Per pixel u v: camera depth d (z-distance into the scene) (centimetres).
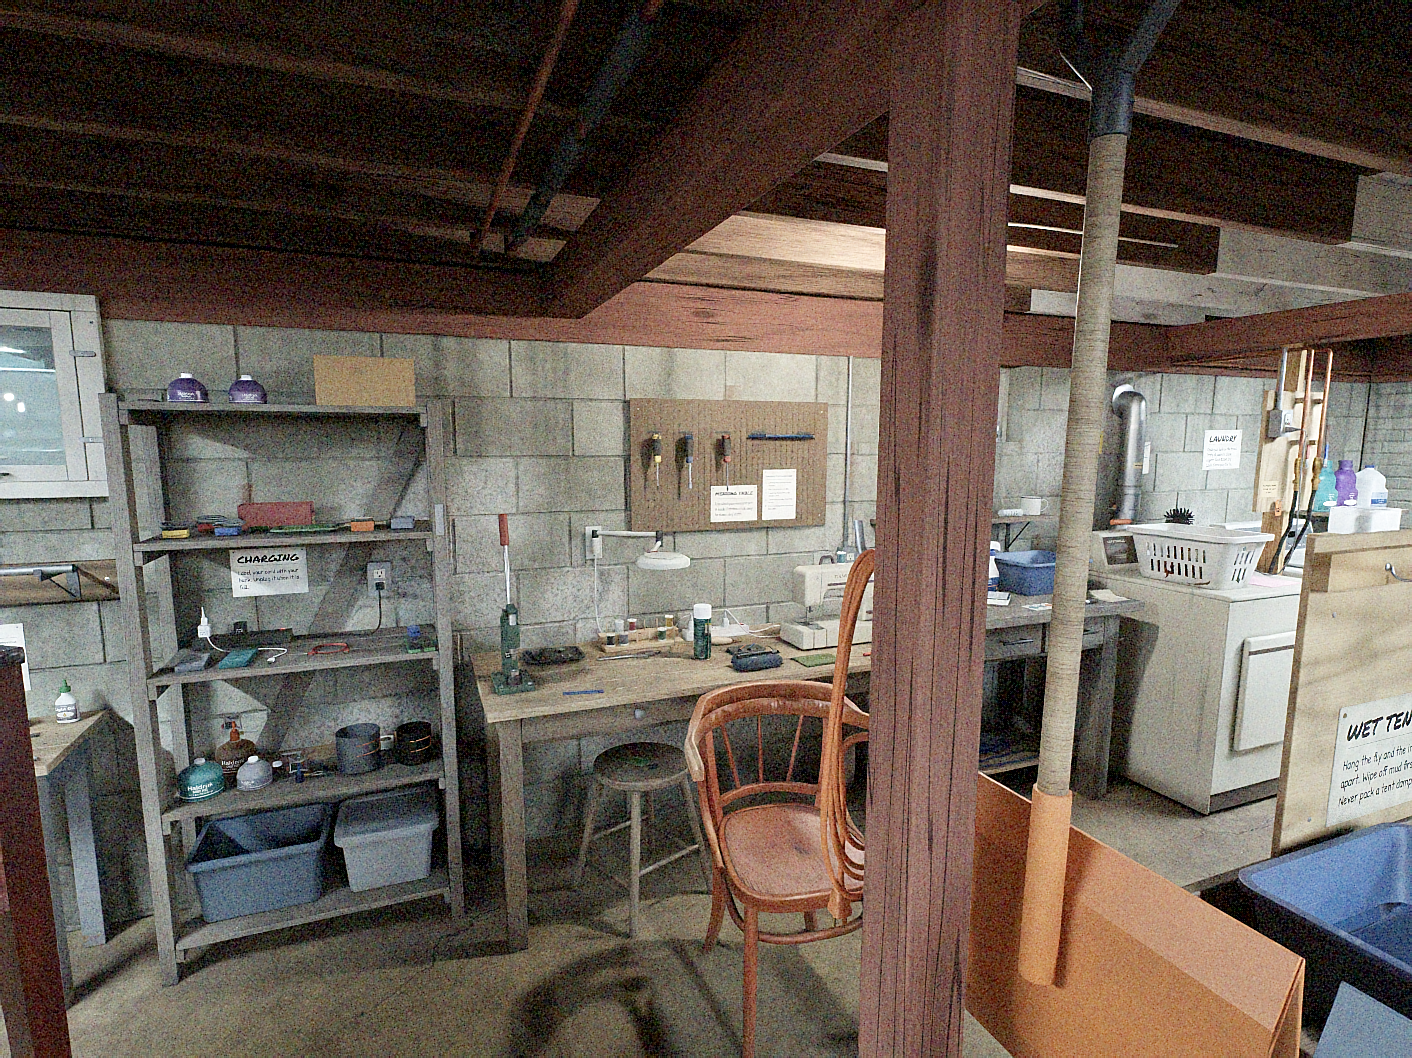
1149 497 380.5
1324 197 204.3
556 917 233.3
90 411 208.7
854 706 209.5
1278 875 95.1
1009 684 360.1
